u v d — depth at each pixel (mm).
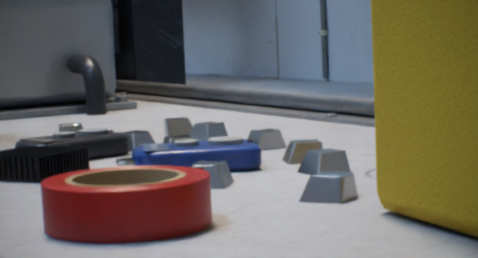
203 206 365
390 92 363
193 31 1400
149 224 349
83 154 519
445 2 326
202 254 327
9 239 360
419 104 346
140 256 328
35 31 861
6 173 500
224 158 497
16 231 374
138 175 394
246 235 354
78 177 382
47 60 868
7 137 699
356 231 352
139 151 500
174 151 495
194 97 919
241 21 1288
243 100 844
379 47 368
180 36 1132
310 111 765
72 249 341
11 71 853
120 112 858
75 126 660
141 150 500
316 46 1152
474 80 315
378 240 337
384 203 376
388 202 372
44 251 339
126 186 354
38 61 864
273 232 357
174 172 384
